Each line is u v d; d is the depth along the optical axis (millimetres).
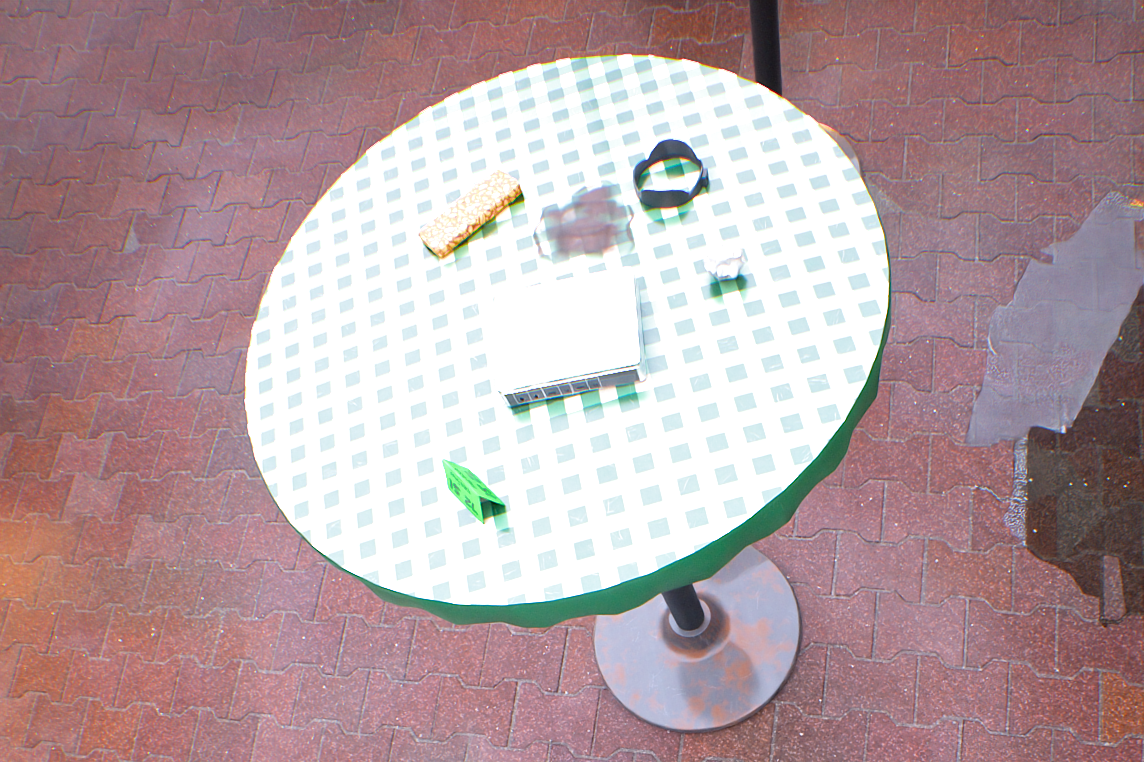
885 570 1748
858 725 1694
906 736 1675
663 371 721
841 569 1763
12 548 2148
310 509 750
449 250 784
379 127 2252
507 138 811
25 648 2070
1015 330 1816
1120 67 1917
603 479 708
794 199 740
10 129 2493
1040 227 1860
